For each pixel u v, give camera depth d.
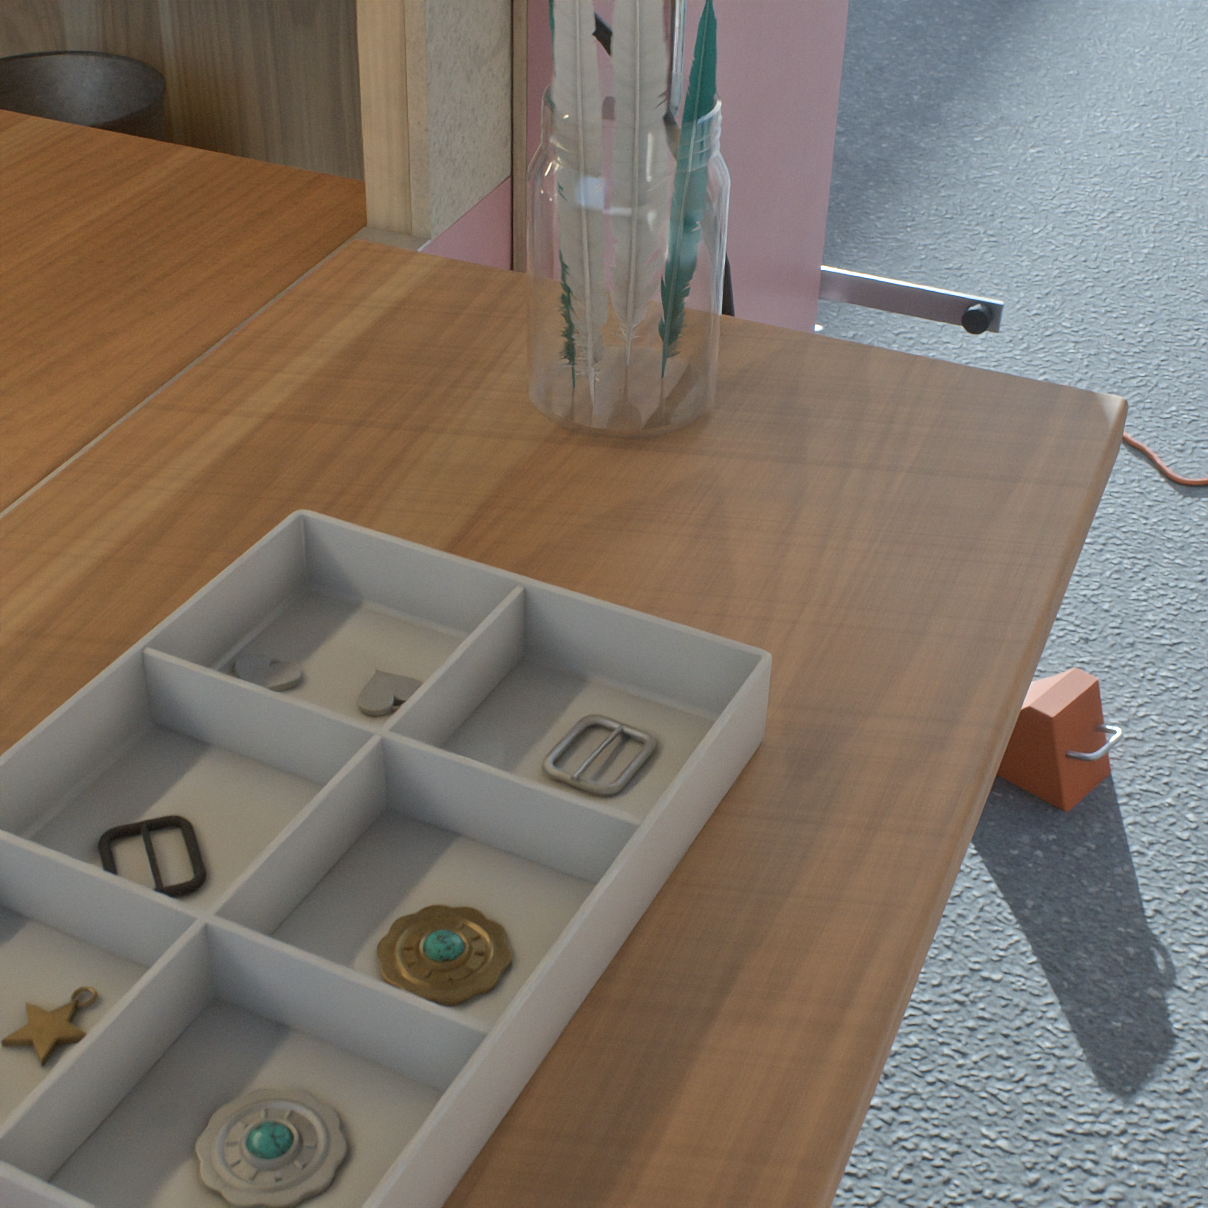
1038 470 0.768
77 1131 0.475
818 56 1.545
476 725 0.620
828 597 0.691
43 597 0.677
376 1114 0.490
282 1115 0.485
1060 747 2.093
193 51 2.274
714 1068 0.511
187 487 0.740
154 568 0.694
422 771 0.569
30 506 0.725
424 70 0.964
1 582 0.684
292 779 0.595
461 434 0.778
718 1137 0.492
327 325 0.853
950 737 0.628
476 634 0.612
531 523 0.726
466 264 0.908
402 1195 0.443
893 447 0.780
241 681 0.588
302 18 2.195
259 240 1.015
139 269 0.982
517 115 1.071
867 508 0.741
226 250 1.003
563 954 0.499
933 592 0.696
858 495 0.749
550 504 0.737
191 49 2.273
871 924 0.557
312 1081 0.498
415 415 0.790
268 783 0.593
